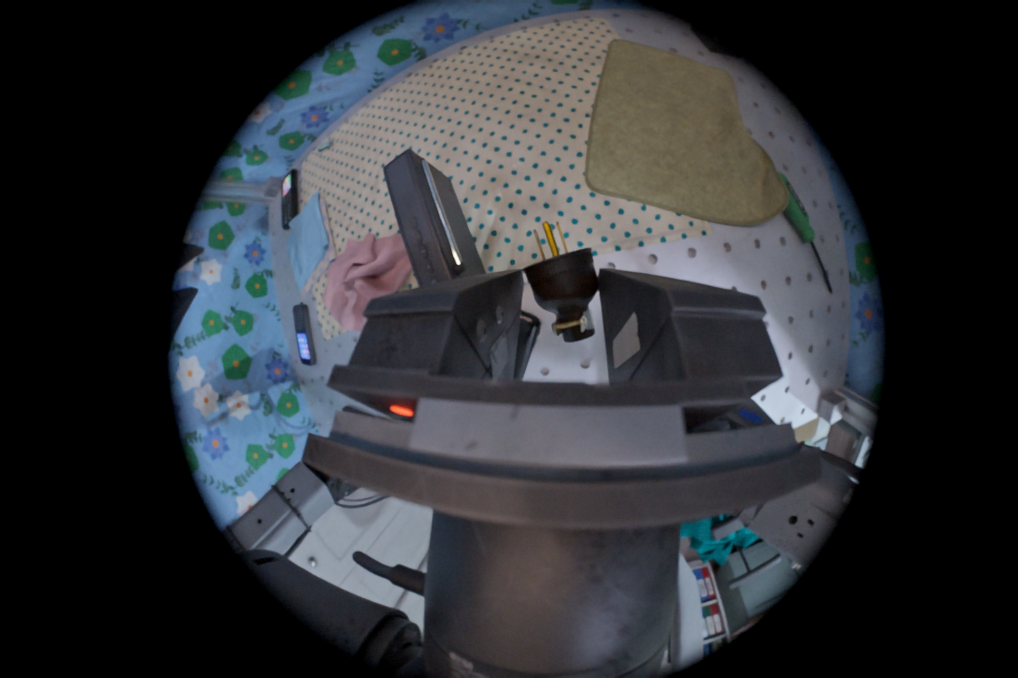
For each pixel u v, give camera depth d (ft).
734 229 0.680
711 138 0.587
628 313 0.234
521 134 0.754
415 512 3.655
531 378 0.977
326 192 0.972
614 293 0.296
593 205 0.778
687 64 0.493
